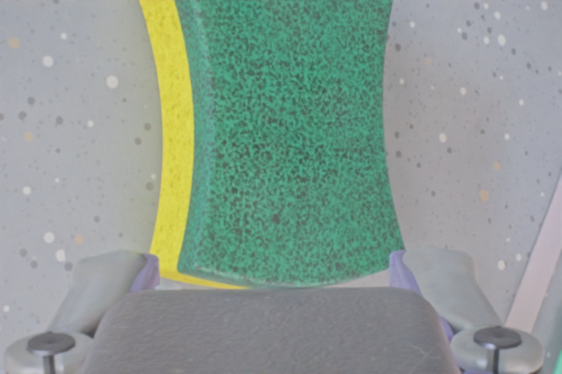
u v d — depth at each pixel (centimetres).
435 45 36.4
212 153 28.1
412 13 36.0
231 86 28.6
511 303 37.2
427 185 35.6
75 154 28.9
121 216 29.5
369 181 30.8
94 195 29.1
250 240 28.5
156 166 30.2
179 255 28.2
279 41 29.6
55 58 28.9
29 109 28.3
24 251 27.9
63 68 29.0
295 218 29.3
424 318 7.0
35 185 28.2
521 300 37.4
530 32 39.0
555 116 39.3
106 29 29.8
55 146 28.7
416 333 6.7
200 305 7.1
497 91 37.8
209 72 28.3
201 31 28.3
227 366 6.2
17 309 27.7
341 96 30.6
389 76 35.2
